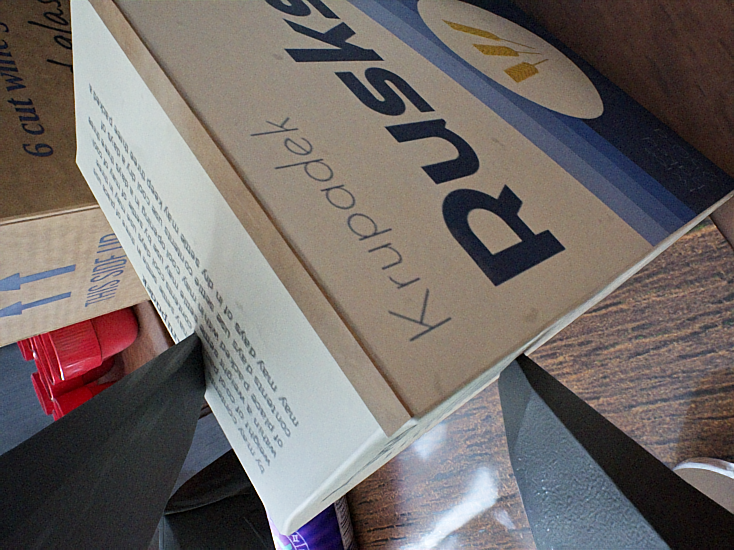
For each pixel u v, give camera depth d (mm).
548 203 90
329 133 77
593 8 161
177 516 678
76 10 92
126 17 76
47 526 53
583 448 66
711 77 143
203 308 85
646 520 55
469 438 259
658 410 181
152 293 104
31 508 51
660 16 148
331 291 57
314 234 62
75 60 101
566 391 80
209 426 1538
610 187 106
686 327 166
